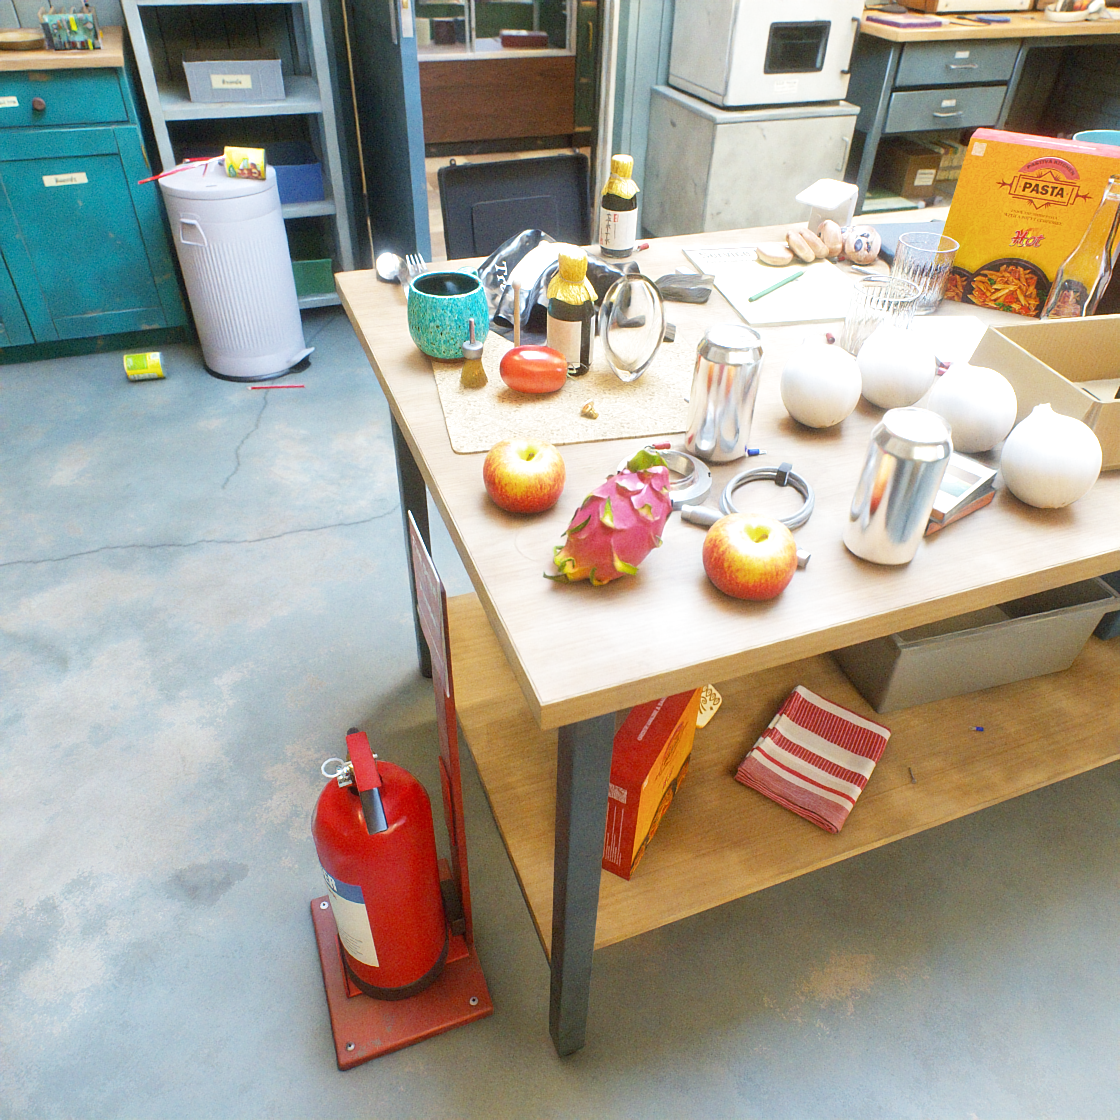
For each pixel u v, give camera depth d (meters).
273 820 1.486
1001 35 3.141
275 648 1.805
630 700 0.677
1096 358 1.046
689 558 0.781
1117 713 1.445
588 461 0.902
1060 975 1.312
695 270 1.330
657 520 0.718
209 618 1.870
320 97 2.686
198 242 2.437
